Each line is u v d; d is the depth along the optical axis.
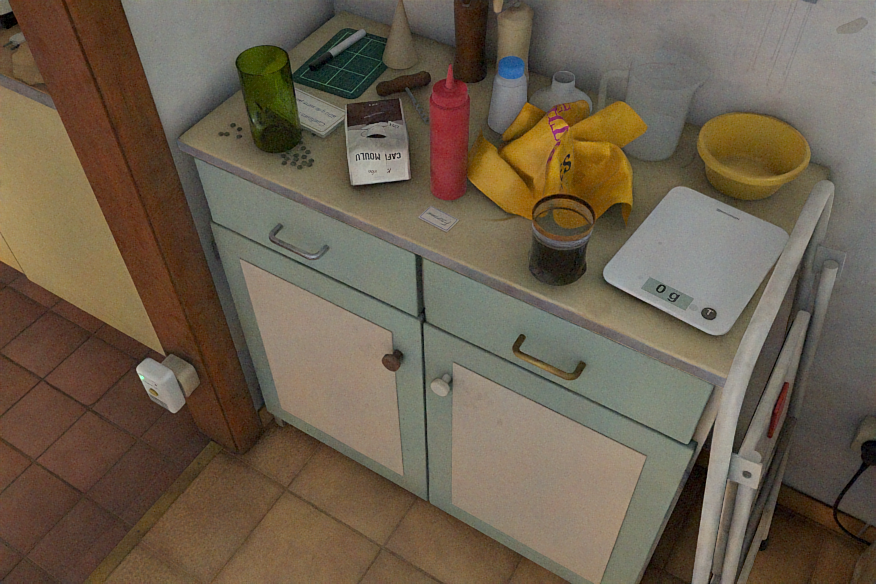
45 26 1.074
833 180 1.196
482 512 1.566
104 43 1.076
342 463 1.842
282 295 1.416
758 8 1.089
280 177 1.188
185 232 1.368
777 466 1.303
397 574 1.672
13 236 1.918
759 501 1.263
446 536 1.724
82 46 1.067
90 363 2.039
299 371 1.590
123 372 2.019
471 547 1.707
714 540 1.038
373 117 1.179
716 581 1.223
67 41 1.070
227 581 1.668
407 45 1.342
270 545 1.717
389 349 1.338
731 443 0.891
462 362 1.247
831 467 1.606
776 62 1.125
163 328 1.582
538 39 1.309
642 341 0.983
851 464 1.571
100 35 1.066
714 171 1.125
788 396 1.275
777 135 1.162
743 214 1.095
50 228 1.755
